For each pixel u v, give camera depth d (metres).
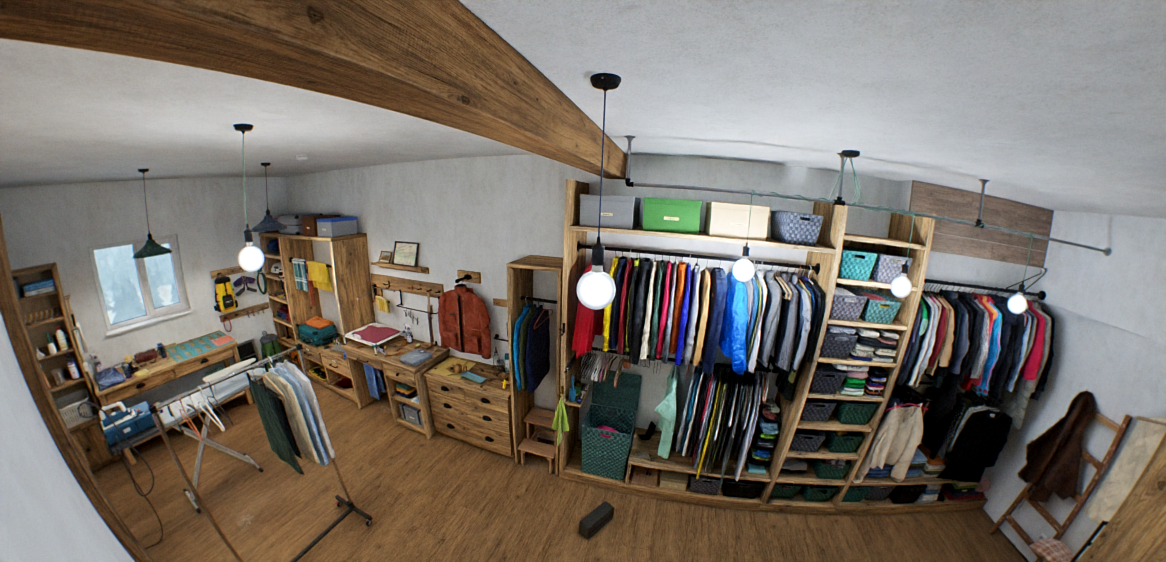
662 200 2.074
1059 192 0.904
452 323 3.065
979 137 0.702
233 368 2.055
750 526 2.130
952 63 0.409
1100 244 0.941
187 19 0.147
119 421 1.099
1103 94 0.228
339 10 0.282
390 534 1.909
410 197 3.131
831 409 2.009
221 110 0.802
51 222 1.104
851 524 1.945
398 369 2.936
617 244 2.649
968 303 1.620
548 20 0.572
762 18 0.481
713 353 2.133
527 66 0.773
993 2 0.225
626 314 2.297
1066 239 1.225
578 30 0.614
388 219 3.273
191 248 2.577
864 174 1.955
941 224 1.724
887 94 0.652
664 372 2.756
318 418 1.605
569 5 0.515
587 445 2.603
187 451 1.949
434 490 2.423
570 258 2.324
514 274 2.543
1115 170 0.427
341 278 3.123
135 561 0.102
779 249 2.304
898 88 0.599
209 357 2.462
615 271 2.340
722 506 2.349
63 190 1.178
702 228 2.441
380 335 3.220
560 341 2.478
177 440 2.011
